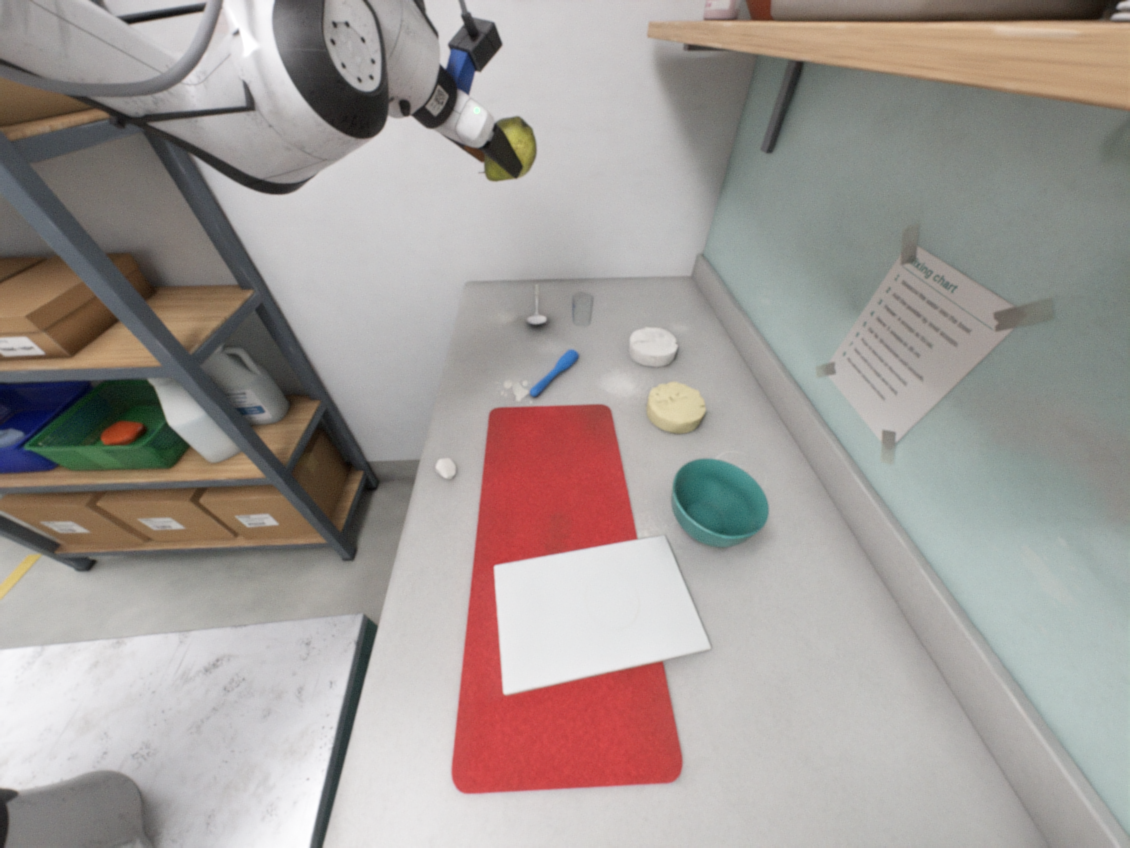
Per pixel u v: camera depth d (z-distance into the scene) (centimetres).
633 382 71.7
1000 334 34.6
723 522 51.0
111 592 130.7
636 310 89.3
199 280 97.2
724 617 43.5
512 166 49.2
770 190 68.2
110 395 122.9
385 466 154.4
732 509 51.0
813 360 58.7
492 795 33.6
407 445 146.2
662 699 37.9
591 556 47.2
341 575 134.2
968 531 37.9
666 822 32.4
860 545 49.3
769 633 42.3
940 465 40.4
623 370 74.1
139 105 27.5
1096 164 28.4
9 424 114.4
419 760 35.2
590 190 85.9
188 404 93.7
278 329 102.7
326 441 133.6
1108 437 28.3
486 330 84.0
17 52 22.4
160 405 118.1
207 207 81.4
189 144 31.2
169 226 87.9
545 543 49.3
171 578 133.8
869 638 41.9
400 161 80.6
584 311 89.2
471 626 42.6
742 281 78.6
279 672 43.4
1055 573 31.5
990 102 34.9
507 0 64.7
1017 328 33.5
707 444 61.1
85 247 59.2
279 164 32.7
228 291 93.8
